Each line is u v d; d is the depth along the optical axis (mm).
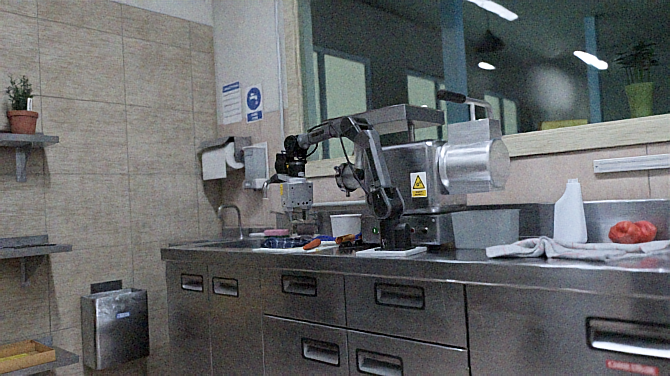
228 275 1939
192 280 2166
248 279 1855
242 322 1885
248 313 1859
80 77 2547
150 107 2814
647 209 1438
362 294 1490
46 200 2401
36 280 2351
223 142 2785
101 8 2643
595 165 1666
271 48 2789
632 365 1017
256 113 2872
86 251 2521
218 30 3121
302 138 1736
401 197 1530
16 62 2341
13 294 2281
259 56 2860
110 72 2659
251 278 1843
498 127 1525
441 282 1310
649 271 977
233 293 1929
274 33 2769
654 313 990
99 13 2634
